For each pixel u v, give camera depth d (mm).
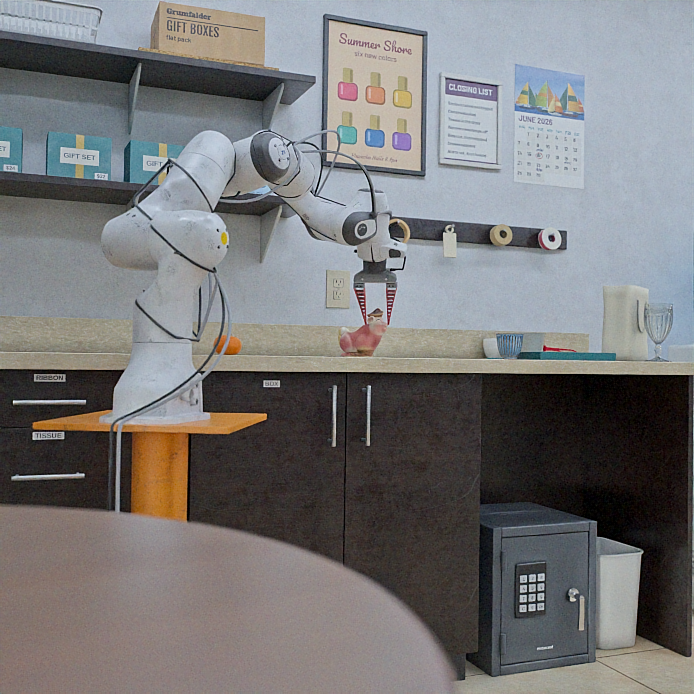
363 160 2788
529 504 2826
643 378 2788
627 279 3190
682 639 2604
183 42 2355
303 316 2711
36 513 735
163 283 1540
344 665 384
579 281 3109
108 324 2469
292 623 444
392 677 371
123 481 1970
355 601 485
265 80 2462
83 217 2464
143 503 1545
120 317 2499
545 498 3007
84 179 2236
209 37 2380
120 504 1967
